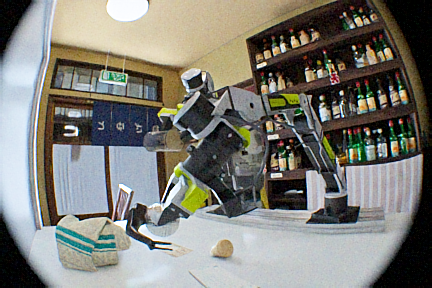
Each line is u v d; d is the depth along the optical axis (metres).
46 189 1.635
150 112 2.759
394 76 1.050
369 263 0.259
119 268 0.407
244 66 2.304
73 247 0.363
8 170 0.302
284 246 0.509
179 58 2.866
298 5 1.692
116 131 2.362
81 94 2.131
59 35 1.674
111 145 2.389
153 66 2.983
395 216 0.416
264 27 2.083
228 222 0.845
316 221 0.554
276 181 1.866
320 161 0.536
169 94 3.131
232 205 0.289
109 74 2.259
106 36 2.008
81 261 0.350
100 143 2.183
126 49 2.398
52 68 1.837
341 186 0.541
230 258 0.486
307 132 0.493
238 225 0.801
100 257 0.395
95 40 2.023
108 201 2.216
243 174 3.914
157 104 2.947
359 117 1.157
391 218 0.419
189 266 0.450
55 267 0.316
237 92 0.333
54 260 0.352
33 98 0.638
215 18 1.997
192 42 2.469
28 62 0.418
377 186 1.007
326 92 1.573
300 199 1.501
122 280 0.347
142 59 2.742
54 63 1.856
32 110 0.643
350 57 1.367
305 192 1.545
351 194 1.162
